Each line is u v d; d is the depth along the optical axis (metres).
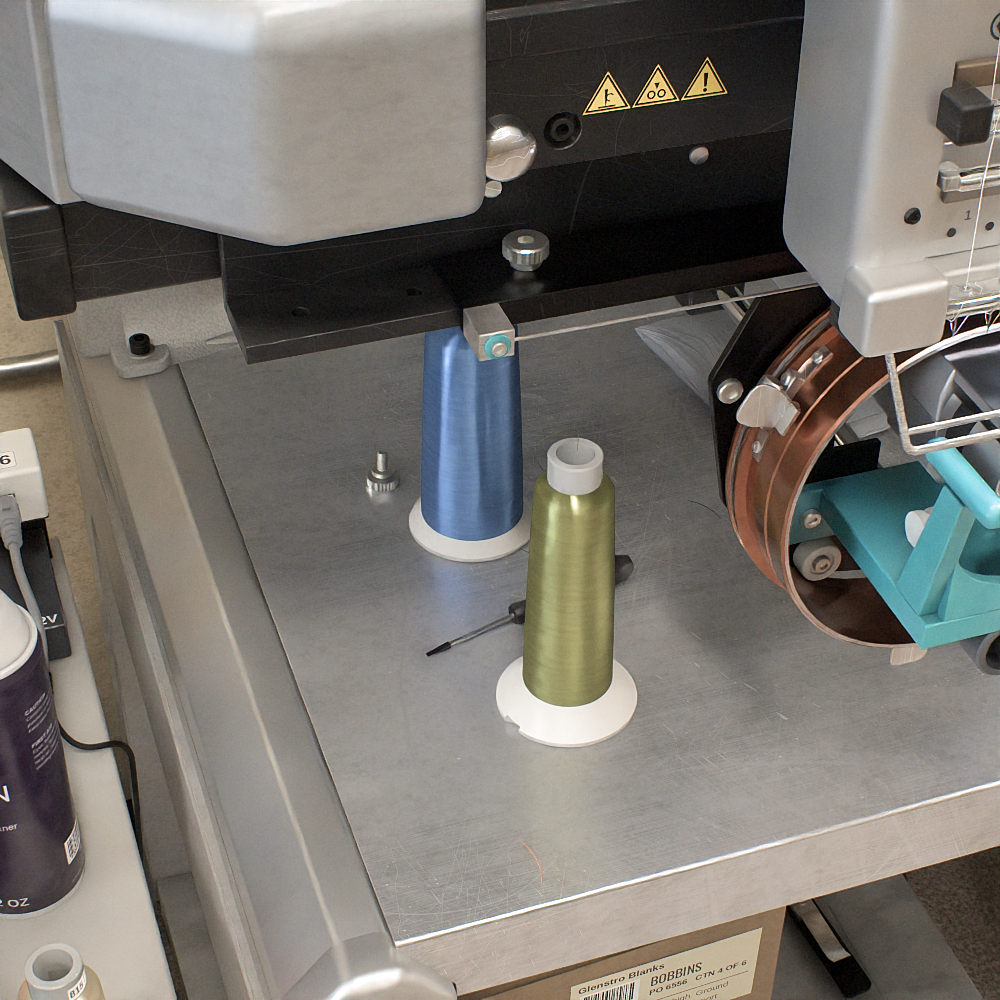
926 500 0.816
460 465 0.983
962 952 1.849
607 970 1.341
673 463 1.082
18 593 1.176
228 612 0.981
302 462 1.080
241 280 0.731
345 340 0.721
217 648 0.972
